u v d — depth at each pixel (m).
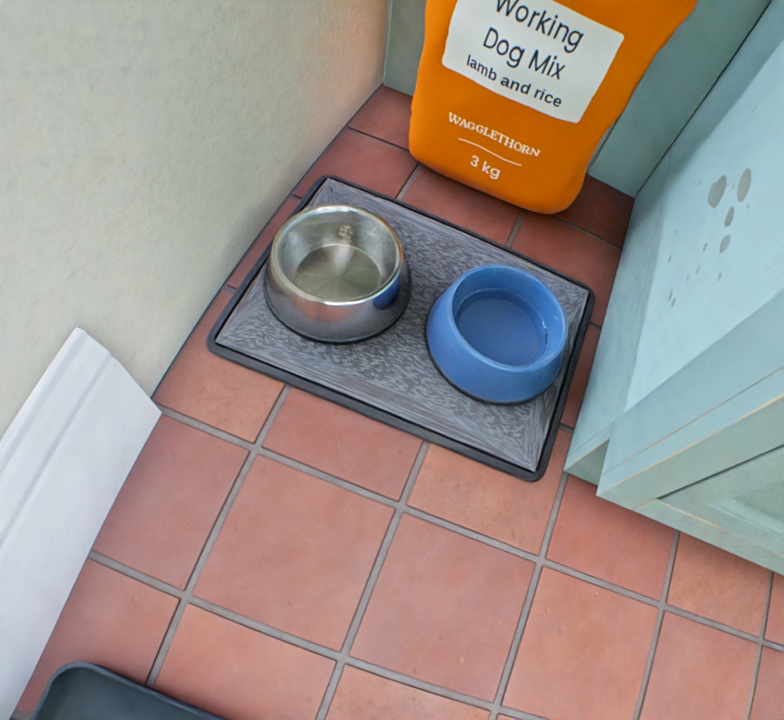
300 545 0.460
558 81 0.461
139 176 0.308
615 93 0.469
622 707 0.500
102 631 0.390
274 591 0.443
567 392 0.580
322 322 0.488
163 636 0.405
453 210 0.618
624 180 0.696
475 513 0.515
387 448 0.509
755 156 0.350
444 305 0.508
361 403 0.508
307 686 0.428
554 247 0.645
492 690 0.471
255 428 0.478
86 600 0.393
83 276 0.299
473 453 0.526
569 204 0.645
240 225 0.485
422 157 0.599
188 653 0.407
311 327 0.495
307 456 0.485
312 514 0.471
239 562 0.441
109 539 0.412
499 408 0.548
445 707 0.456
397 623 0.465
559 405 0.570
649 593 0.544
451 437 0.524
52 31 0.215
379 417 0.510
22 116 0.215
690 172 0.500
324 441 0.493
